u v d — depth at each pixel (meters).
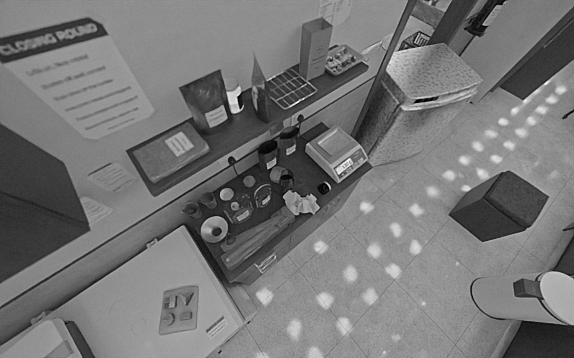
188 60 0.699
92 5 0.484
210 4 0.629
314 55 0.882
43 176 0.538
